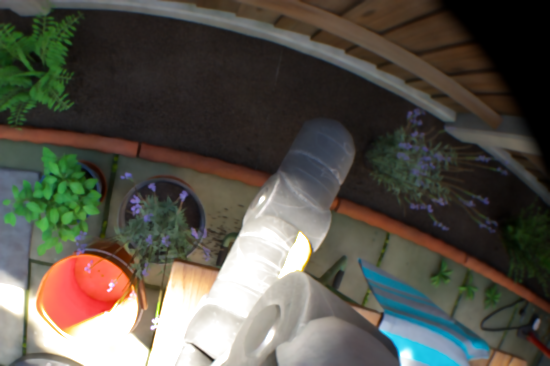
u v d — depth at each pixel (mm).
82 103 945
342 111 868
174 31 831
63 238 909
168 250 870
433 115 804
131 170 1092
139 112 944
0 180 1125
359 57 724
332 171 78
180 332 485
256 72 857
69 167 860
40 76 830
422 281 1118
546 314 1063
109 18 829
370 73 753
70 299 1180
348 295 1177
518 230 746
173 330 485
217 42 834
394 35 497
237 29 792
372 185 945
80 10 823
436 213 941
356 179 944
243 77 869
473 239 940
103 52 874
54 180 829
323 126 76
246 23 748
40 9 779
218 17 750
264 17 704
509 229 784
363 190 953
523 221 746
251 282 77
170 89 908
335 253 1125
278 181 79
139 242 808
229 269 81
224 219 1125
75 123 970
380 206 964
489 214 892
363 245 1100
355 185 951
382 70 731
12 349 1397
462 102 568
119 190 1122
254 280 76
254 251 78
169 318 479
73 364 1361
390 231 952
